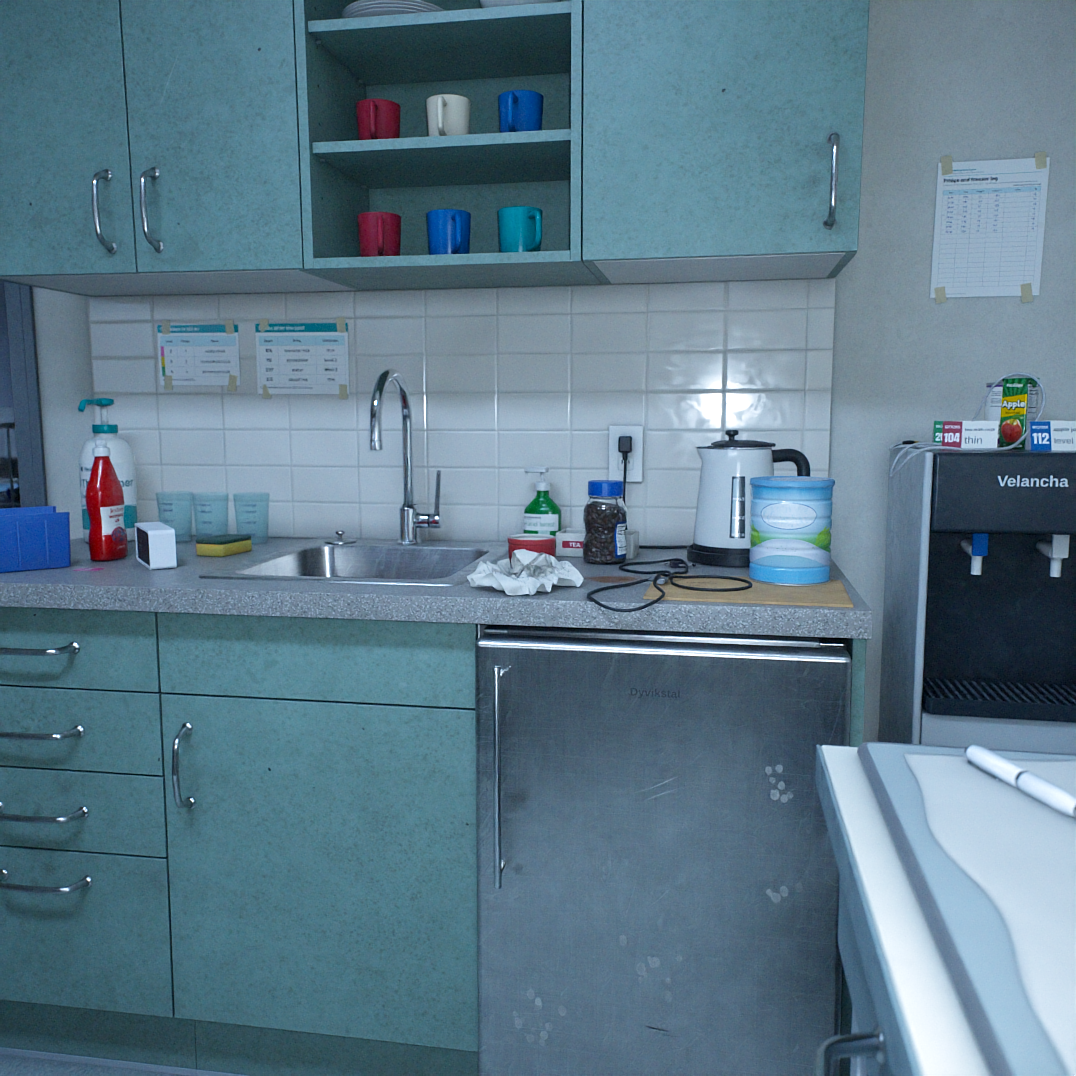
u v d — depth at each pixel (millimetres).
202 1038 1773
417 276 1851
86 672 1651
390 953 1612
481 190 1976
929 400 1901
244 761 1618
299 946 1641
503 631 1534
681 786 1446
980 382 1880
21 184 1833
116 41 1765
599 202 1645
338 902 1618
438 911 1587
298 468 2146
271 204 1750
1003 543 1687
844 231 1581
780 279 1923
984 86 1818
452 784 1555
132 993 1712
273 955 1652
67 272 1838
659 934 1480
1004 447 1618
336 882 1614
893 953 528
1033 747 1599
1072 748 1589
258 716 1603
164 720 1635
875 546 1953
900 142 1855
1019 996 470
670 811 1453
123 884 1688
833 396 1932
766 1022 1466
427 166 1829
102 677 1647
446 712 1542
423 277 1865
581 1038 1524
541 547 1773
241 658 1596
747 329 1936
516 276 1853
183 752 1636
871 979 550
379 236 1775
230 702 1609
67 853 1701
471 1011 1598
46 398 2248
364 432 2108
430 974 1603
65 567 1768
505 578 1490
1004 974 488
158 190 1786
